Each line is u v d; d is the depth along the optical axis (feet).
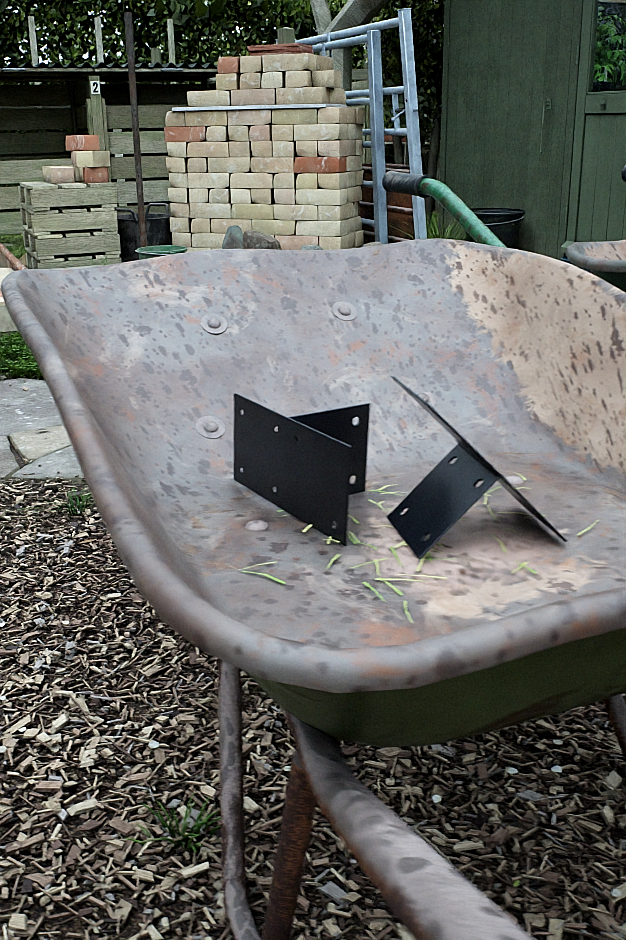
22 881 2.917
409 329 4.002
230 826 2.762
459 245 4.270
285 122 14.066
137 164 14.382
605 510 3.011
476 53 16.468
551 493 3.166
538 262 3.856
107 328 3.595
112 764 3.485
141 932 2.687
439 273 4.199
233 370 3.648
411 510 2.864
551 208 15.245
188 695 3.851
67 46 23.580
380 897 2.856
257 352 3.734
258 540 2.837
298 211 14.453
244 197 14.722
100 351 3.490
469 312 4.064
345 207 14.457
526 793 3.249
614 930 2.679
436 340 3.989
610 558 2.682
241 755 2.818
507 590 2.510
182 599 1.551
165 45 26.857
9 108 22.714
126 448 3.161
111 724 3.721
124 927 2.757
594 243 4.897
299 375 3.703
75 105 22.680
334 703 1.655
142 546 1.748
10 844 3.032
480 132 16.742
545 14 14.604
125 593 4.703
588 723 3.643
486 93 16.386
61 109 22.661
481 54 16.336
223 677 2.837
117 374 3.448
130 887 2.856
